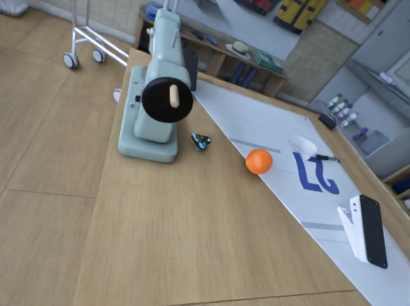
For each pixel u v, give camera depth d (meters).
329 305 0.603
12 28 1.818
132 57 1.056
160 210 0.581
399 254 0.893
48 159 1.203
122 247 0.483
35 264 0.889
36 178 1.111
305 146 1.159
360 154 2.716
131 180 0.605
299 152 1.119
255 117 1.175
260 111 1.251
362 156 2.699
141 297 0.437
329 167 1.147
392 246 0.910
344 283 0.676
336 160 1.221
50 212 1.035
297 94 3.369
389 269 0.806
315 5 2.351
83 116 1.508
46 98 1.478
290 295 0.576
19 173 1.093
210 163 0.785
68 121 1.428
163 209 0.587
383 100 3.193
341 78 3.215
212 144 0.864
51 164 1.191
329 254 0.728
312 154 1.131
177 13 2.359
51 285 0.867
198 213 0.624
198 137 0.794
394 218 1.076
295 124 1.337
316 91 3.372
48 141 1.274
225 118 1.037
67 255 0.953
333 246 0.763
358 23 2.683
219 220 0.638
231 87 1.308
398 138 2.368
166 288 0.466
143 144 0.650
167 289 0.466
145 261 0.484
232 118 1.065
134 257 0.480
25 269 0.866
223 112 1.067
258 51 2.697
